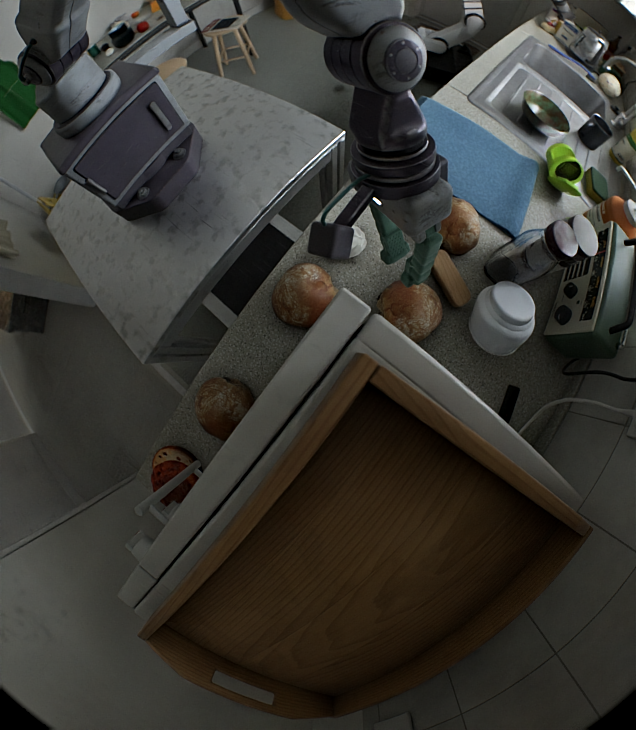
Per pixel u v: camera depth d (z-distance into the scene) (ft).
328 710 0.466
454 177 1.452
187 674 0.432
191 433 1.512
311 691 0.558
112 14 2.033
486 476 0.567
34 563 0.683
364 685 0.545
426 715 0.420
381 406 0.587
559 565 0.435
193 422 1.512
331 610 0.575
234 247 1.453
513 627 0.615
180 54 4.613
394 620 0.563
